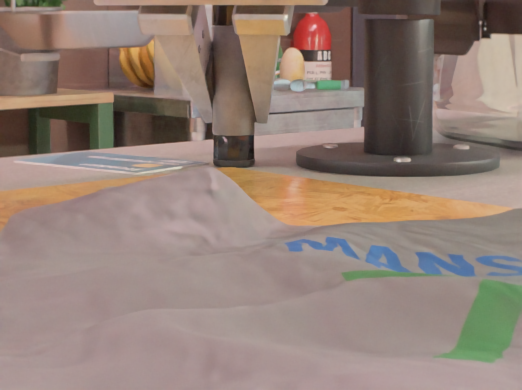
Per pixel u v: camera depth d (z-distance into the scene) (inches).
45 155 25.79
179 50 22.55
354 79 146.58
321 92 116.78
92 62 123.98
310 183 21.03
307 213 17.88
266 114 23.69
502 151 26.45
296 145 27.60
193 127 109.62
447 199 19.20
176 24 21.81
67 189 20.37
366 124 23.91
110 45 99.92
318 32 137.03
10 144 119.03
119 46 100.65
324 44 137.45
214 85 23.52
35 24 96.67
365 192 19.96
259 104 23.48
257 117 23.80
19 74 107.44
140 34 101.04
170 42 22.41
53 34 96.54
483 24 25.39
